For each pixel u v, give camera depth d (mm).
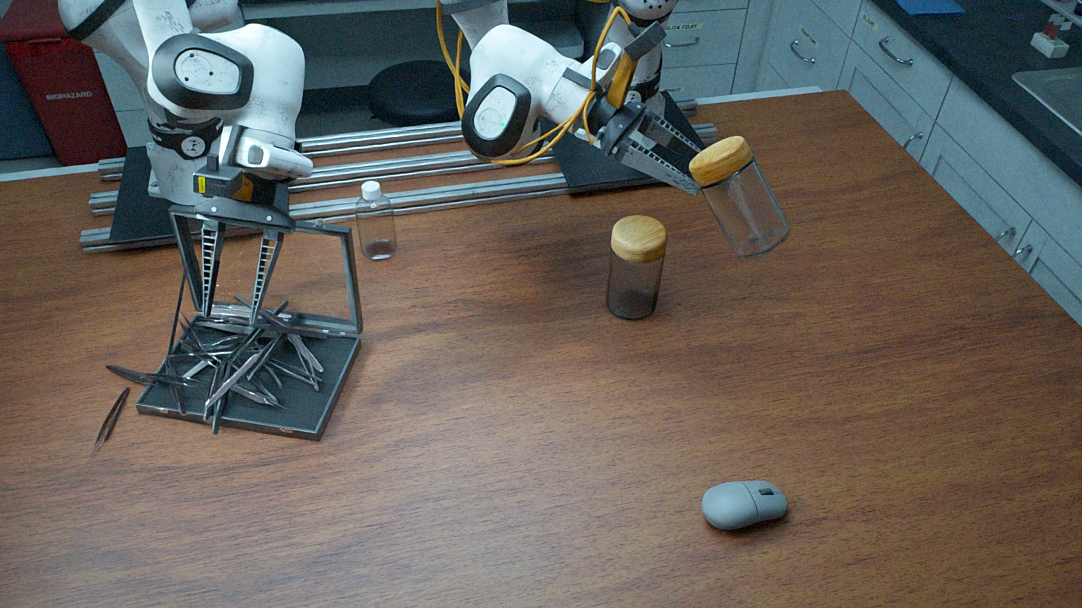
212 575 1003
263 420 1154
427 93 2598
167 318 1318
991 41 2009
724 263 1438
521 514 1072
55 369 1236
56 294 1353
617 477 1116
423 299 1360
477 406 1200
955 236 1504
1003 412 1208
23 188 1560
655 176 1139
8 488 1086
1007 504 1095
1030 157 1802
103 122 2968
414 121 2550
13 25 2716
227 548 1030
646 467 1128
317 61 3321
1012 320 1348
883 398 1224
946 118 2058
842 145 1715
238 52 1013
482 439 1157
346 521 1060
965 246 1484
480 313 1338
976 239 1499
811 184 1613
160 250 1437
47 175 1597
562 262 1433
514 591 995
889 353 1290
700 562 1027
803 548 1043
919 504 1093
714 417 1193
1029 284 1413
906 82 2199
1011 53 1965
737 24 2909
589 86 1128
